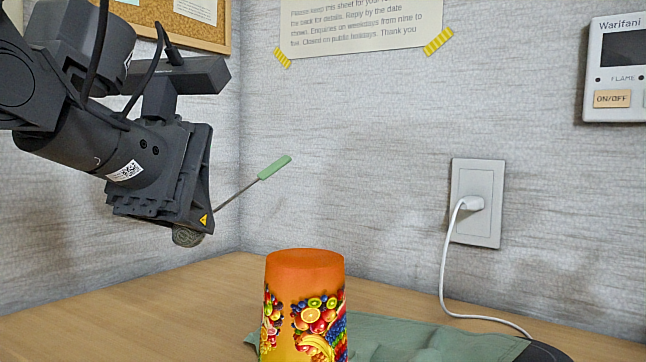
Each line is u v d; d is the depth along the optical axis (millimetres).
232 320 551
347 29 727
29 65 286
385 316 570
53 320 543
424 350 423
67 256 628
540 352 467
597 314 556
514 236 604
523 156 592
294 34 788
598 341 523
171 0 723
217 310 581
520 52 587
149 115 432
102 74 350
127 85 460
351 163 740
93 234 655
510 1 590
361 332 522
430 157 663
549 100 571
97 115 317
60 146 330
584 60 548
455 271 652
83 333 509
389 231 708
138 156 386
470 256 639
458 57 631
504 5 594
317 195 783
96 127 346
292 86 799
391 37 685
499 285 619
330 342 350
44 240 602
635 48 504
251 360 455
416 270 687
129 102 358
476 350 467
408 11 667
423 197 673
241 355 465
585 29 545
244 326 534
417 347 487
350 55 729
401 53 679
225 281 694
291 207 817
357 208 739
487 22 607
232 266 773
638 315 534
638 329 534
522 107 589
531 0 576
